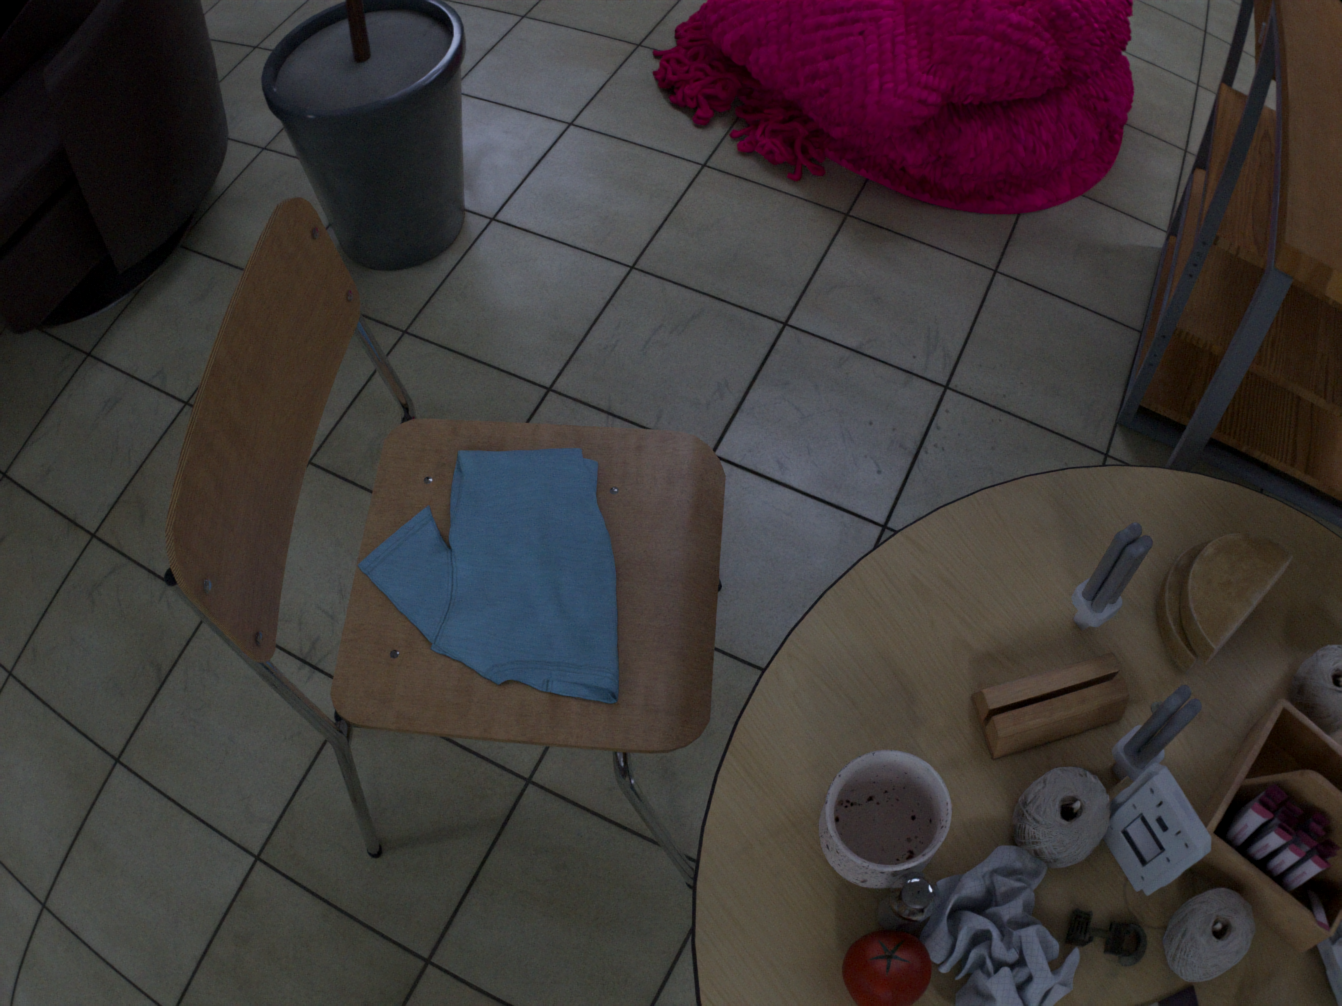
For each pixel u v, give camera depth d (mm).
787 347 2038
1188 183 1958
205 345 2062
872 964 782
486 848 1617
